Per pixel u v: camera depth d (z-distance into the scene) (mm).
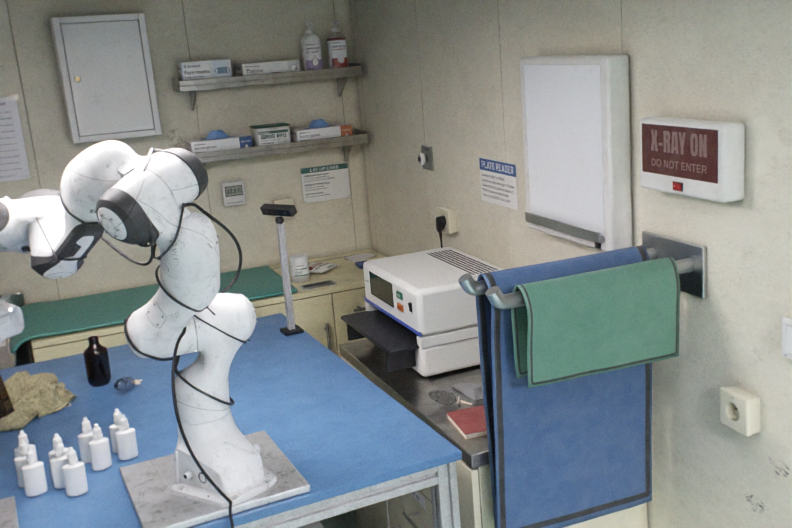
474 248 3195
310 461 2072
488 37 2870
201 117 3773
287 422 2292
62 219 1964
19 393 2475
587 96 2315
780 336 1939
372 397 2404
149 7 3624
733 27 1923
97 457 2107
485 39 2890
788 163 1844
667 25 2106
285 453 2122
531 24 2630
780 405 1972
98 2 3551
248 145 3730
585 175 2377
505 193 2922
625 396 2254
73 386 2665
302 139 3812
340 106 3994
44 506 1976
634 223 2332
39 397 2487
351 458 2070
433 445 2102
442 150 3309
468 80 3038
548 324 1971
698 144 1980
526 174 2655
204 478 1918
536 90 2531
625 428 2272
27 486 2015
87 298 3634
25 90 3507
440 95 3252
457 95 3129
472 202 3153
